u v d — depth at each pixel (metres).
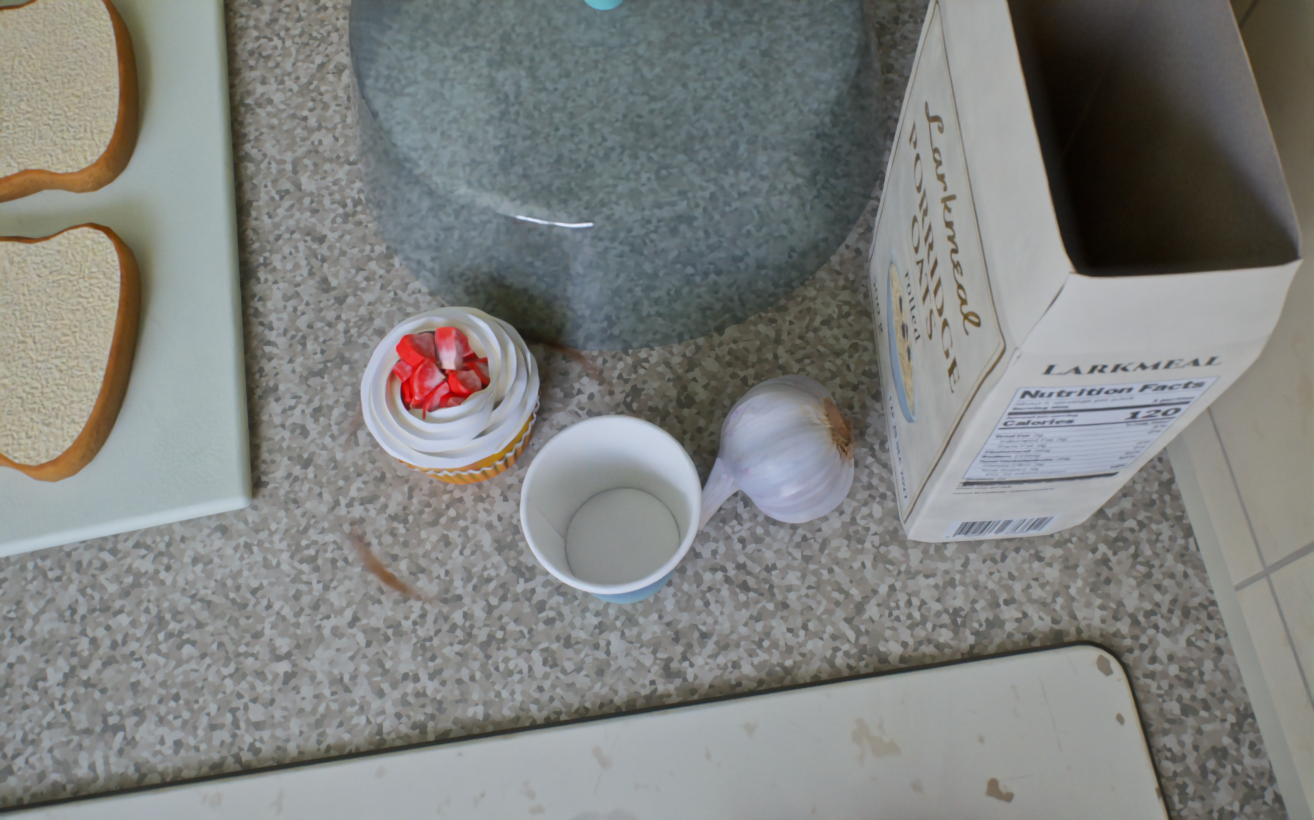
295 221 0.504
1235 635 0.417
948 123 0.322
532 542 0.380
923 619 0.426
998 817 0.393
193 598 0.440
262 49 0.541
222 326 0.475
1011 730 0.404
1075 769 0.398
